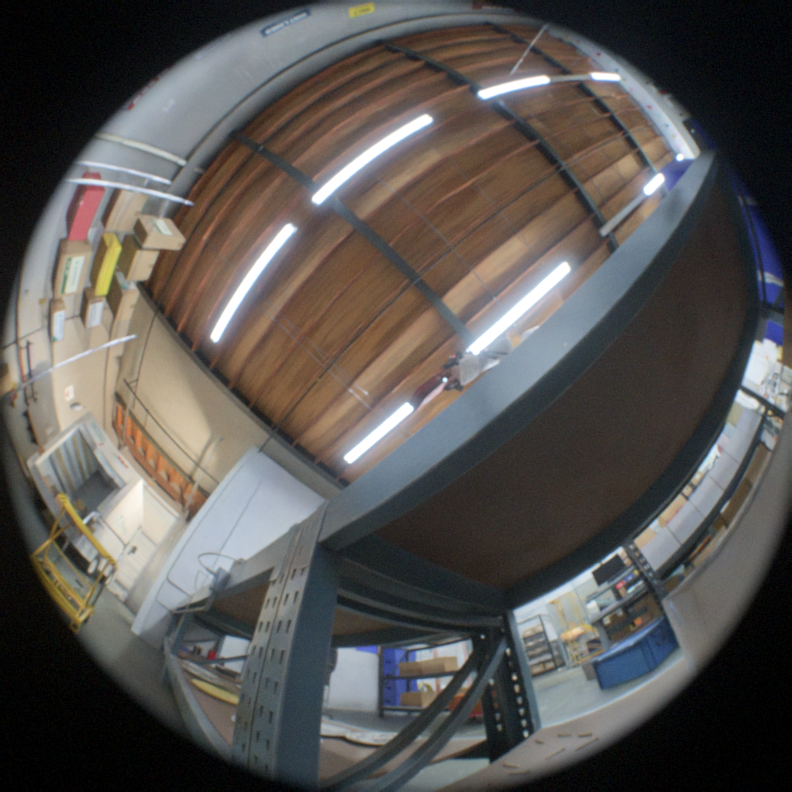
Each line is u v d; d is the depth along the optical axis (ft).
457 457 0.886
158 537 12.689
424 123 6.857
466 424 0.937
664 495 1.346
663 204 0.564
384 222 10.733
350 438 15.875
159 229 3.216
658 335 0.954
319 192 9.009
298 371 13.934
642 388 1.102
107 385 10.865
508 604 1.899
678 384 1.097
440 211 10.496
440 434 1.032
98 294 2.273
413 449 1.114
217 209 9.286
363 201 10.173
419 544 1.549
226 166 7.939
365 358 13.756
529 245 11.121
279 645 0.592
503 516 1.461
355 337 13.253
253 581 1.433
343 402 14.821
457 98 6.724
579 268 10.746
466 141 8.425
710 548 1.466
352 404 14.888
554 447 1.238
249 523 11.121
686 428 1.295
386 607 1.187
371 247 11.288
